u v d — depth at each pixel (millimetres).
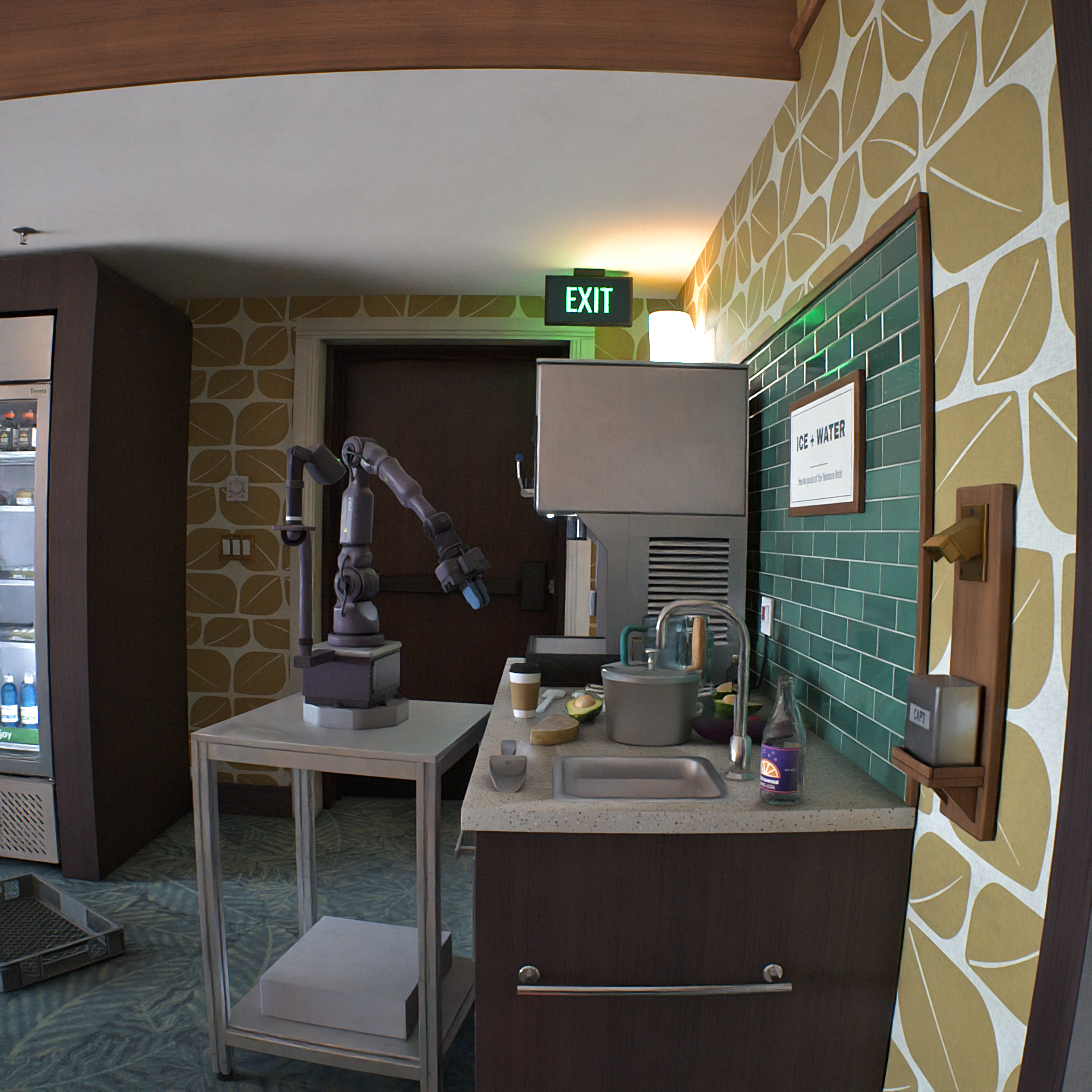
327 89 1934
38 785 2977
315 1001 1915
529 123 2131
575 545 3843
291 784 3897
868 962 1222
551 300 3409
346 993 1900
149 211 2695
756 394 2256
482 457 4189
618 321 3409
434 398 4182
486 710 2225
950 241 1126
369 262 3342
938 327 1178
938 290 1173
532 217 2833
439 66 1816
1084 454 804
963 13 1030
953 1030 1030
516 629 4210
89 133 2084
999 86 956
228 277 3506
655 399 2181
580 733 1699
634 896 1221
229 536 3861
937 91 1132
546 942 1224
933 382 1200
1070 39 776
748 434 2181
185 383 3788
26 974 2252
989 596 989
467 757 4228
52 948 2270
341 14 1809
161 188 2504
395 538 4203
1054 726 869
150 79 1816
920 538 1211
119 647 3213
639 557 2192
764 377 2169
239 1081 1884
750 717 1754
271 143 2226
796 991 1224
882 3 1307
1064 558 863
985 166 1010
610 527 2191
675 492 2187
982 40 986
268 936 2684
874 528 1409
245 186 2526
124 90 1871
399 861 3421
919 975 1154
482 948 1225
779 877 1219
